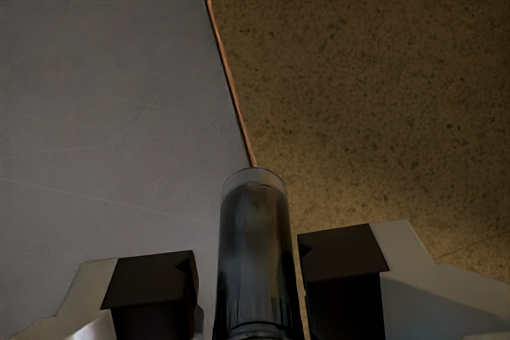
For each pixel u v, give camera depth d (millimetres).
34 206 322
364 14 1289
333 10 1274
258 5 1241
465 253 1426
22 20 307
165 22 322
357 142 1329
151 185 333
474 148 1390
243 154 341
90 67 318
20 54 310
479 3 1340
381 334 84
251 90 1264
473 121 1379
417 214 1385
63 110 318
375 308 83
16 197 320
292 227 1327
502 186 1420
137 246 337
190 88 330
